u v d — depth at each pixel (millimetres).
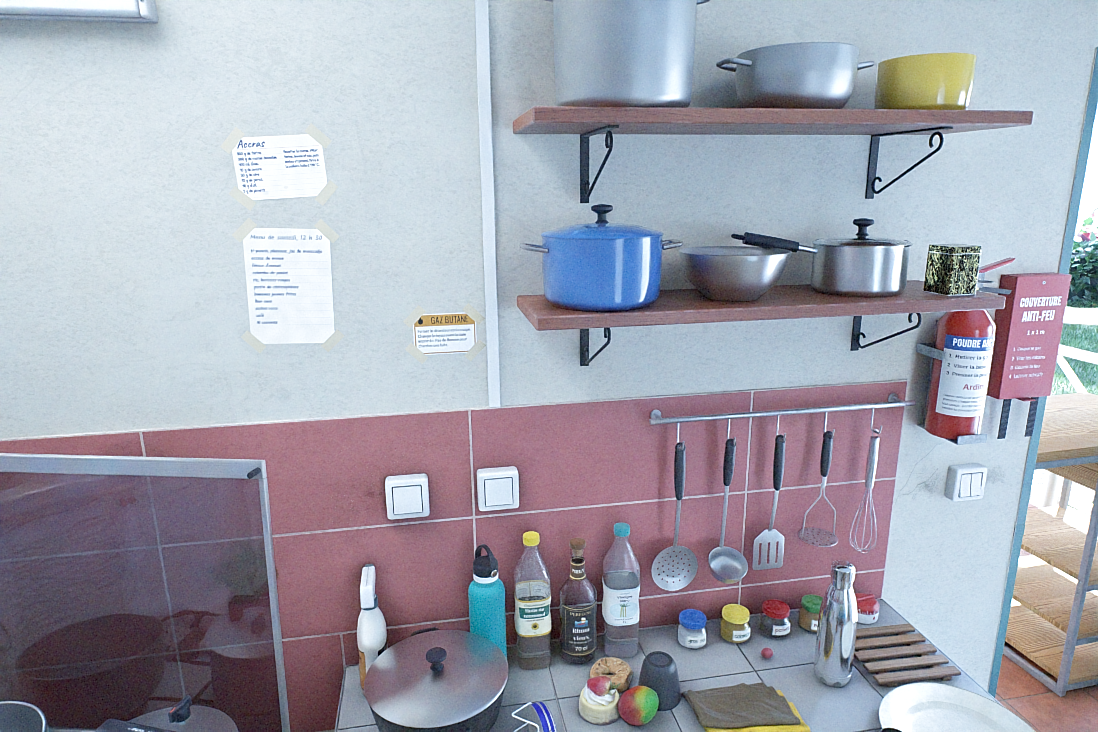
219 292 1253
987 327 1423
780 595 1627
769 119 1114
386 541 1416
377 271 1294
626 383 1438
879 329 1515
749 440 1513
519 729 1292
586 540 1499
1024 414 1640
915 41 1373
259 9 1157
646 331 1419
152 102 1162
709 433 1490
